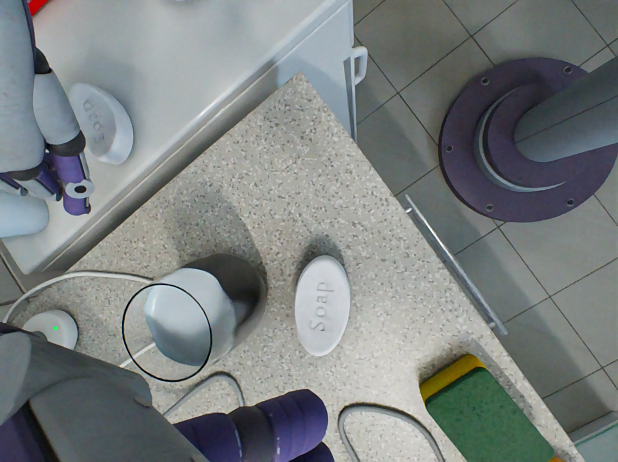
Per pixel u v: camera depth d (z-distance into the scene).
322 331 0.277
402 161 1.095
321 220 0.299
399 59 1.075
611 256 0.991
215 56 0.319
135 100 0.340
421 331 0.288
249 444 0.065
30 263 0.382
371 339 0.298
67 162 0.205
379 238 0.290
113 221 0.408
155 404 0.349
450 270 1.088
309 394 0.083
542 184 0.892
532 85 0.880
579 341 1.025
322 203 0.298
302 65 0.361
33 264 0.383
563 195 0.965
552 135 0.736
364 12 1.086
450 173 1.024
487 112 0.947
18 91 0.153
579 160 0.870
